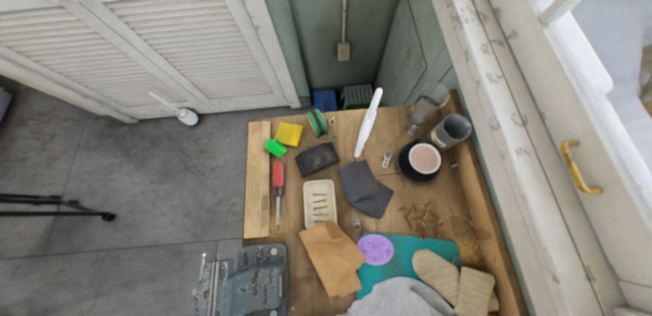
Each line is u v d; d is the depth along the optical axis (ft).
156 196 4.918
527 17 1.336
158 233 4.653
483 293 1.528
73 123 5.625
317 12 3.295
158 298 4.251
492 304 1.539
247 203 1.853
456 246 1.722
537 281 1.252
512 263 1.491
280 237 1.803
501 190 1.462
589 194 1.094
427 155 1.810
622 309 0.962
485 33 1.534
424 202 1.856
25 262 4.552
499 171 1.464
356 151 1.741
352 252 1.684
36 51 3.324
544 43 1.248
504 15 1.502
